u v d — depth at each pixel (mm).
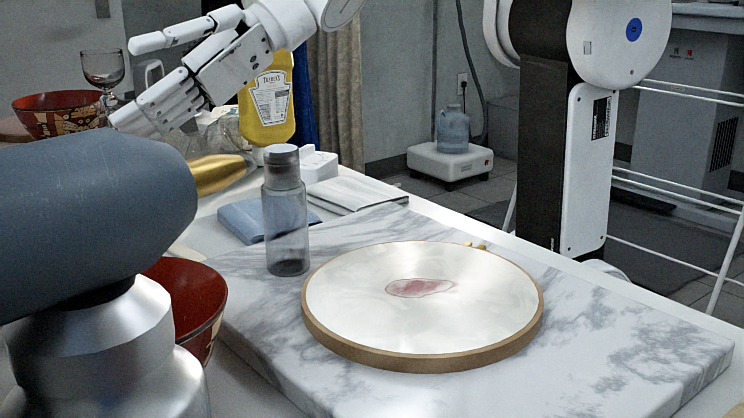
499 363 409
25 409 258
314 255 554
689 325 446
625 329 443
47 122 852
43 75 2097
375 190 713
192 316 437
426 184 3393
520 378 395
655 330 441
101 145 242
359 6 727
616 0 820
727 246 2649
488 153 3357
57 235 221
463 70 3634
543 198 1007
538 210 1023
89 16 2125
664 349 420
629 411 365
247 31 648
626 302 476
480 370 403
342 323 432
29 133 879
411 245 542
